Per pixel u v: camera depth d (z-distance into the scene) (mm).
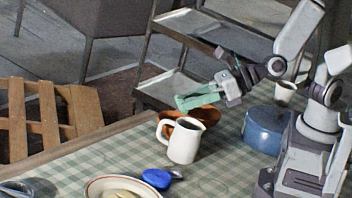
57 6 4360
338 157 1696
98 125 3791
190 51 5153
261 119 2515
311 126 2146
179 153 2309
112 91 4396
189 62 4995
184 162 2322
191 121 2351
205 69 4959
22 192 1961
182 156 2312
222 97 1860
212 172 2327
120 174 2201
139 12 4283
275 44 1896
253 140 2504
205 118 2577
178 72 4431
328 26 1963
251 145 2512
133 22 4292
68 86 4322
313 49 5726
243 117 2689
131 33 4325
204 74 4889
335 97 2081
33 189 2040
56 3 4363
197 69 4930
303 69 3906
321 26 1981
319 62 2031
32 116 3952
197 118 2479
